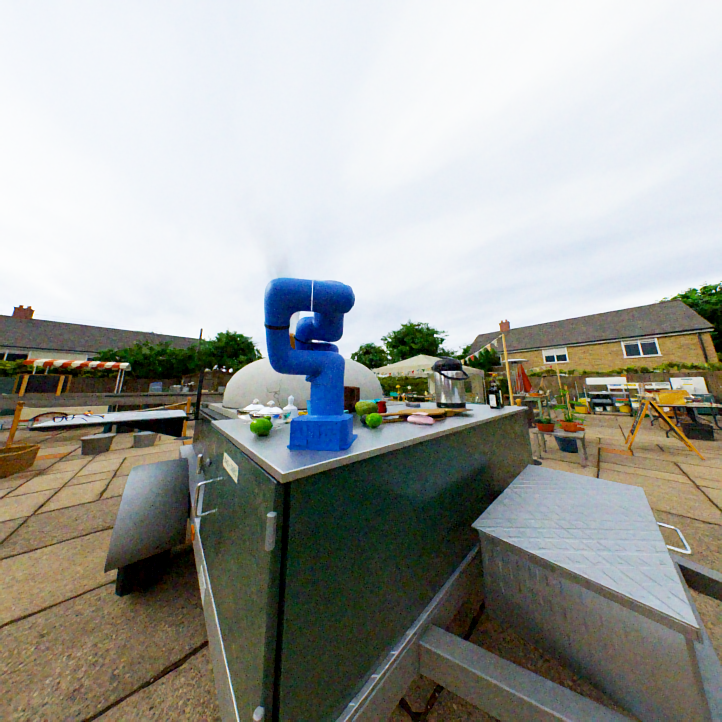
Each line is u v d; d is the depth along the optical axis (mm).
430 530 538
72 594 925
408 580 463
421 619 463
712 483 1950
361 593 382
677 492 1788
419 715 580
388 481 465
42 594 926
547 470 886
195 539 765
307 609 318
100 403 4108
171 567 1063
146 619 823
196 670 673
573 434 2522
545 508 608
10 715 582
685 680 312
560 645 406
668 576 388
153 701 606
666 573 394
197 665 685
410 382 15529
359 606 376
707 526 1351
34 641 753
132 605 876
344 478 392
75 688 633
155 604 880
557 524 536
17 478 2147
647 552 444
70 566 1072
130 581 826
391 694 382
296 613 307
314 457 380
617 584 372
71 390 8162
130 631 782
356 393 918
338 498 378
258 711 273
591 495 679
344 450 423
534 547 460
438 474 597
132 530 812
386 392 17016
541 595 433
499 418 997
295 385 1267
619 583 374
